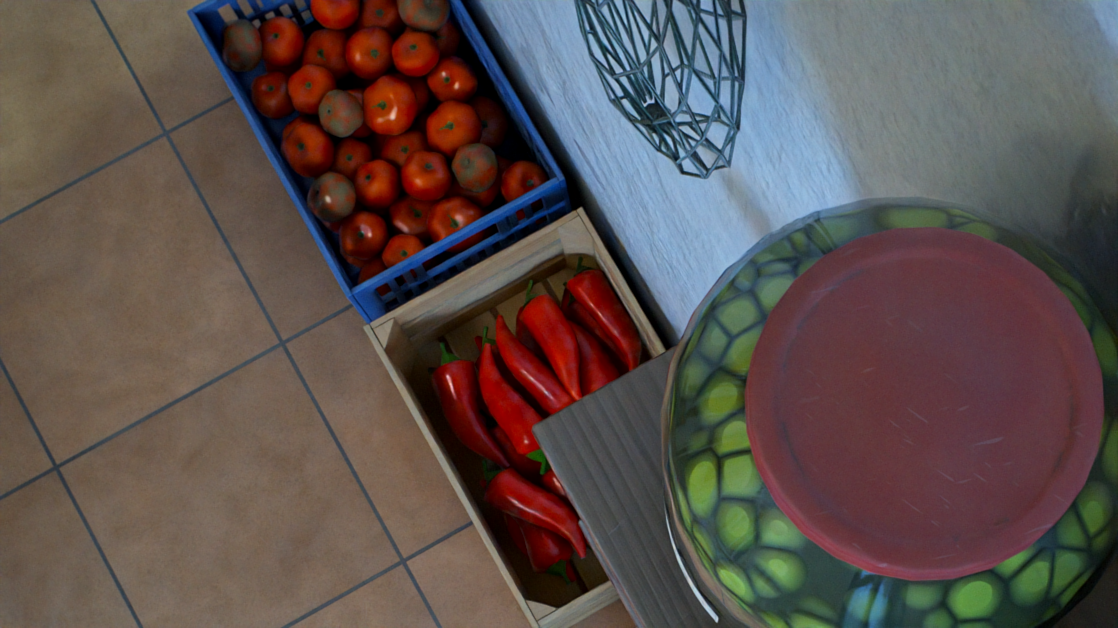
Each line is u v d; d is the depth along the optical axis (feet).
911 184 2.866
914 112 2.645
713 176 4.450
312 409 7.506
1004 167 2.400
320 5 7.330
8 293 7.585
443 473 7.463
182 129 7.693
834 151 3.215
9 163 7.672
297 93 7.305
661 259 6.200
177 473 7.466
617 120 5.458
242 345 7.548
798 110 3.298
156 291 7.585
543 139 7.682
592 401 2.730
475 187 7.202
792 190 3.706
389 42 7.369
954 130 2.514
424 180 7.178
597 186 6.793
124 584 7.397
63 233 7.624
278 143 7.667
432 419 7.471
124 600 7.387
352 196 7.164
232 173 7.662
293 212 7.635
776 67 3.278
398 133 7.318
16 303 7.578
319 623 7.370
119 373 7.531
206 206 7.640
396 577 7.398
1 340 7.554
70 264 7.603
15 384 7.525
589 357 7.177
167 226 7.628
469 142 7.281
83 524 7.435
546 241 7.081
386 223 7.607
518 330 7.363
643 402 2.730
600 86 5.411
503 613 7.374
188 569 7.405
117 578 7.400
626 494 2.708
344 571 7.402
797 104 3.281
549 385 7.083
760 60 3.362
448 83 7.362
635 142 5.355
